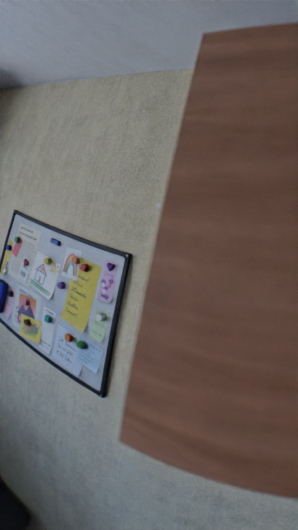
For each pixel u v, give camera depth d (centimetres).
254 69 43.9
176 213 35.4
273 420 17.2
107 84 105.9
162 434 18.3
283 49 44.1
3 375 50.2
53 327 57.9
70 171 88.6
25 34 91.3
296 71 41.0
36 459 28.9
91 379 46.9
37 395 45.2
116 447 33.4
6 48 102.1
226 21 73.5
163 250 33.1
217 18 73.0
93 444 34.1
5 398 44.3
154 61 95.5
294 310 24.5
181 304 28.5
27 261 72.4
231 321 25.8
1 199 94.1
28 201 88.2
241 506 18.3
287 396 18.8
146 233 68.0
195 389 21.7
